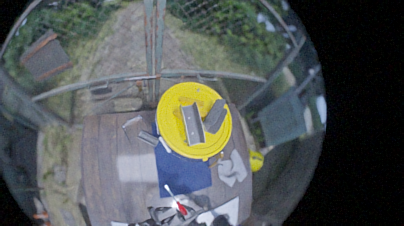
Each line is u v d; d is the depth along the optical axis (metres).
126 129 0.730
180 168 0.616
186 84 0.440
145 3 0.269
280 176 0.886
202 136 0.295
